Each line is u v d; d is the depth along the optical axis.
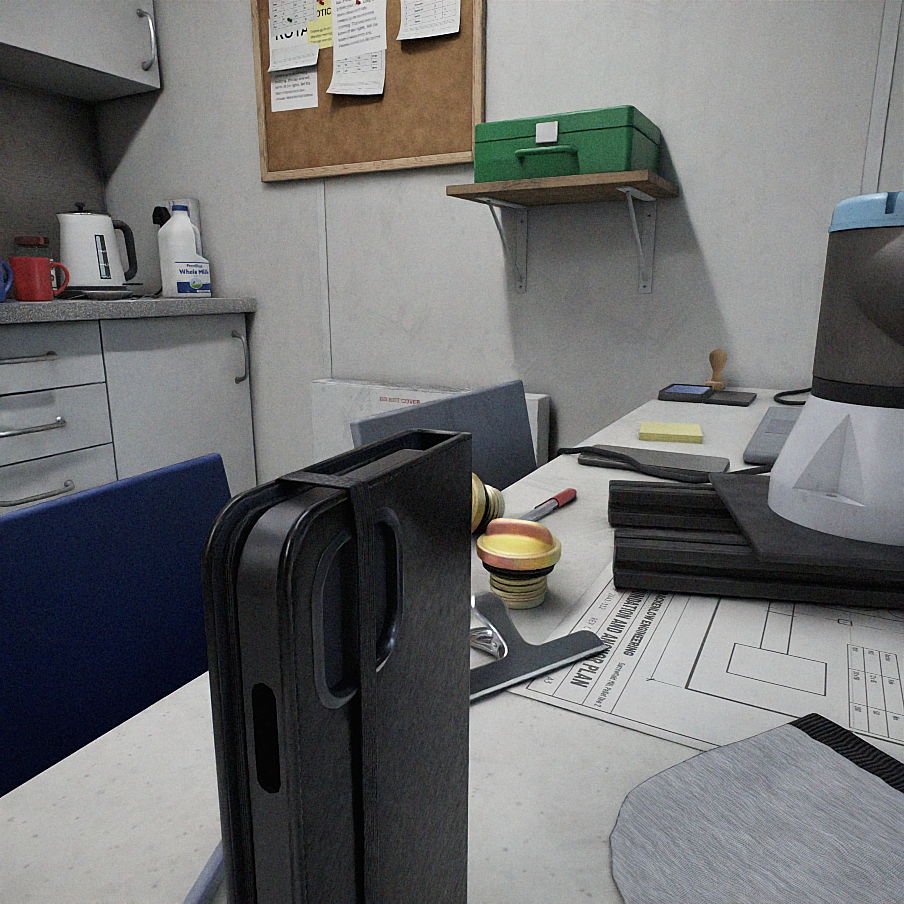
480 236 1.563
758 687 0.338
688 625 0.400
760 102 1.249
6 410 1.401
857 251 0.418
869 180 1.192
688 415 1.046
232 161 1.865
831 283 0.440
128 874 0.232
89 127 2.060
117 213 2.124
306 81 1.685
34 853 0.240
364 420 0.796
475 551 0.513
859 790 0.264
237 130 1.835
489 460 1.017
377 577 0.144
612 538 0.538
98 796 0.267
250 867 0.130
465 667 0.192
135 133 2.018
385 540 0.146
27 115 1.903
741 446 0.844
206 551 0.116
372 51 1.583
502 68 1.462
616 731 0.306
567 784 0.273
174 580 0.573
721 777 0.273
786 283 1.287
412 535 0.152
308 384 1.894
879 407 0.421
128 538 0.539
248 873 0.131
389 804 0.154
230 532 0.119
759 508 0.484
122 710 0.519
